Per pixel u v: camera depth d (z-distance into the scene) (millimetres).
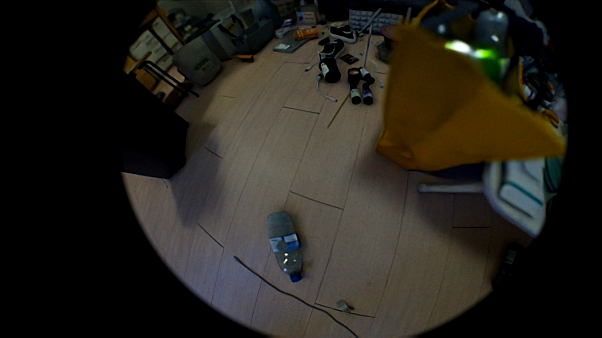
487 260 200
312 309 197
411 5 591
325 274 259
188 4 1249
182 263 212
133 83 230
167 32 996
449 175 370
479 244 237
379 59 685
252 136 498
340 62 688
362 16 754
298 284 241
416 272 238
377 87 579
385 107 174
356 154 437
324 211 355
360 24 808
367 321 170
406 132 206
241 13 944
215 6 1594
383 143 330
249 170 427
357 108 528
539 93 65
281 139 483
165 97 811
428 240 282
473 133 118
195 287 172
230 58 874
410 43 84
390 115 181
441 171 381
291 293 224
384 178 392
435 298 180
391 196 363
